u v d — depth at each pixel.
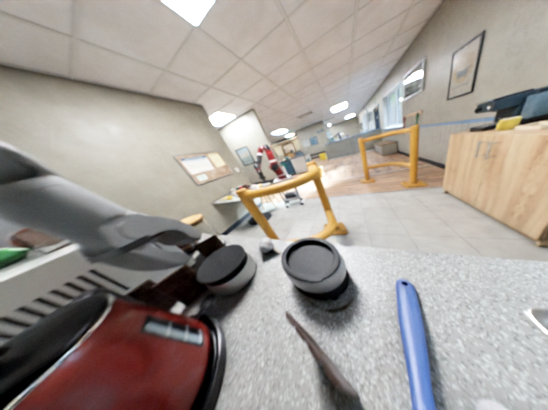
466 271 0.224
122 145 1.375
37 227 0.138
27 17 0.770
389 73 3.508
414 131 1.621
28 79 1.012
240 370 0.192
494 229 1.010
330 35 1.606
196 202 1.904
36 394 0.098
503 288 0.193
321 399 0.152
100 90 1.314
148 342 0.155
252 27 1.224
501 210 0.973
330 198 2.393
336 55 2.038
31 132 0.986
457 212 1.264
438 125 2.111
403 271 0.252
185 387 0.159
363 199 2.014
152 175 1.539
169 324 0.186
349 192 2.397
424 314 0.191
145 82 1.459
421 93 2.376
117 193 1.289
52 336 0.124
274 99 2.930
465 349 0.155
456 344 0.160
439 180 1.892
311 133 8.584
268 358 0.196
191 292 0.322
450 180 1.422
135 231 0.173
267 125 5.063
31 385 0.097
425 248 1.028
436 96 2.037
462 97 1.621
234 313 0.270
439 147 2.194
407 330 0.169
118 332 0.142
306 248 0.309
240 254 0.344
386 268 0.266
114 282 0.307
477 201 1.153
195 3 0.927
